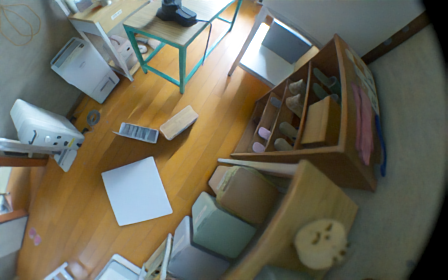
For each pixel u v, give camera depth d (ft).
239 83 3.745
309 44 2.151
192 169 3.264
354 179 0.635
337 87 1.231
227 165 3.240
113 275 2.057
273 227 0.660
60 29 1.990
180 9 1.894
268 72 2.964
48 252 2.630
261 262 0.586
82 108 3.798
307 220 0.626
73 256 2.669
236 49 4.060
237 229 1.701
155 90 3.795
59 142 2.392
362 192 0.583
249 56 3.091
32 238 2.721
